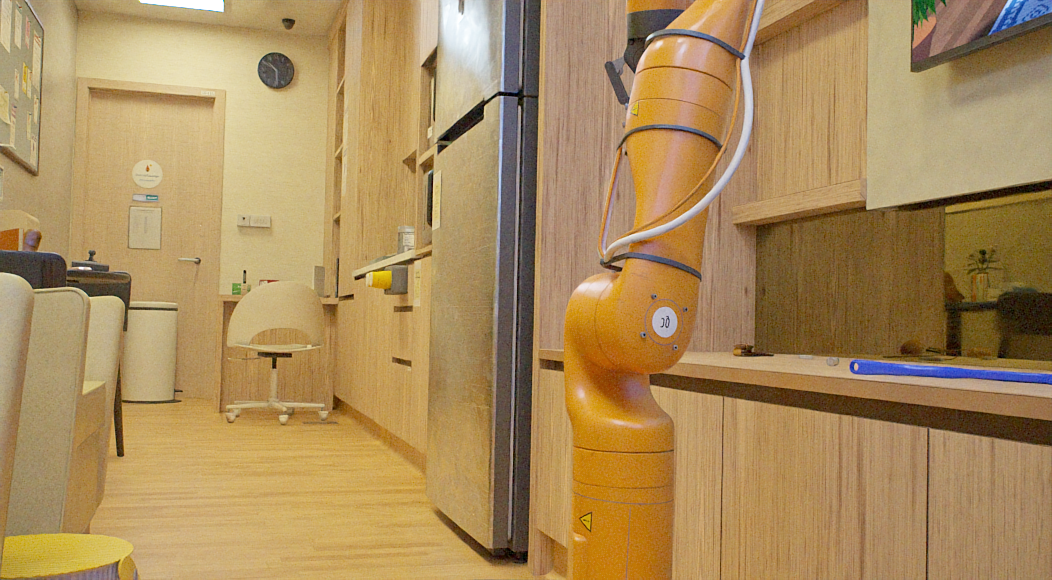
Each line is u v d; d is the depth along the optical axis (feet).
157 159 23.499
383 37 18.601
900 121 6.201
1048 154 5.076
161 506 9.970
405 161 18.662
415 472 12.639
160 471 12.242
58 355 5.468
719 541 4.818
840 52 7.118
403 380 13.145
